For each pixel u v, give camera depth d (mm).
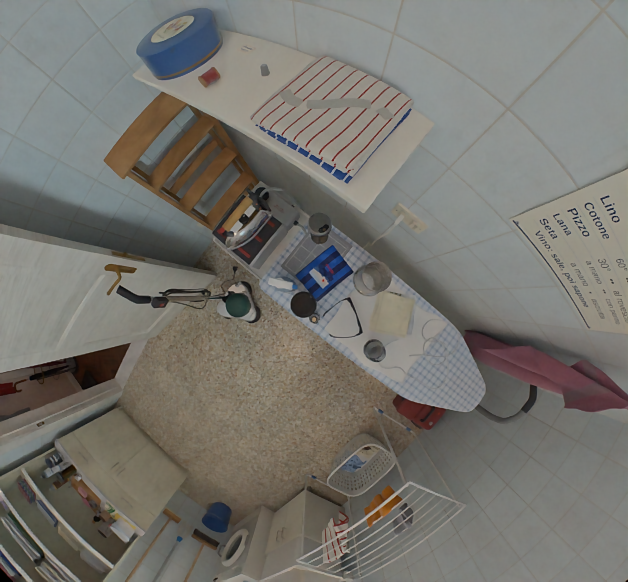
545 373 530
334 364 1772
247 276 1810
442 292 1056
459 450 1237
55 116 325
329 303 920
